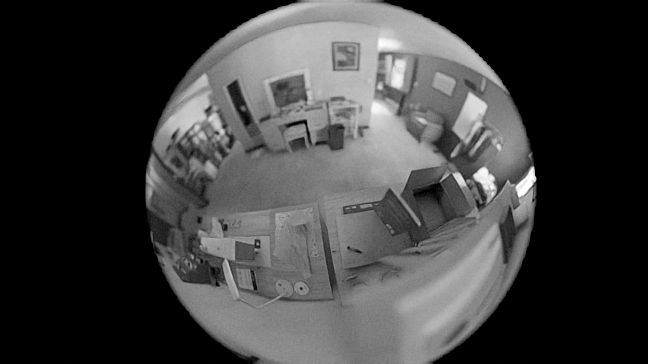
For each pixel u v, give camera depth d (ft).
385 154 6.612
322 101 5.672
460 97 3.030
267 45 1.504
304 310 1.067
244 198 5.276
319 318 0.855
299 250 1.925
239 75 2.351
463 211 1.340
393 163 6.242
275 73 3.340
